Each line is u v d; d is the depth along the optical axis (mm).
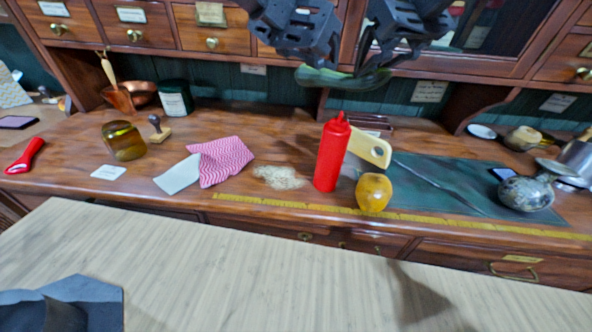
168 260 360
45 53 584
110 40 545
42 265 343
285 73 761
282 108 812
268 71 766
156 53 555
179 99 683
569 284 557
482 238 421
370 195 413
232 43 521
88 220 410
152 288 326
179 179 486
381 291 341
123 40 542
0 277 326
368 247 534
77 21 523
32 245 367
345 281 350
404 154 620
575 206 495
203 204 443
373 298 333
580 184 508
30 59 828
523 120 787
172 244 383
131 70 811
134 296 317
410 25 236
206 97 851
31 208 575
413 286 350
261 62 543
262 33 275
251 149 597
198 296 322
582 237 429
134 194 451
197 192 464
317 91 793
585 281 537
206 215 513
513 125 803
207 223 535
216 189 474
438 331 304
